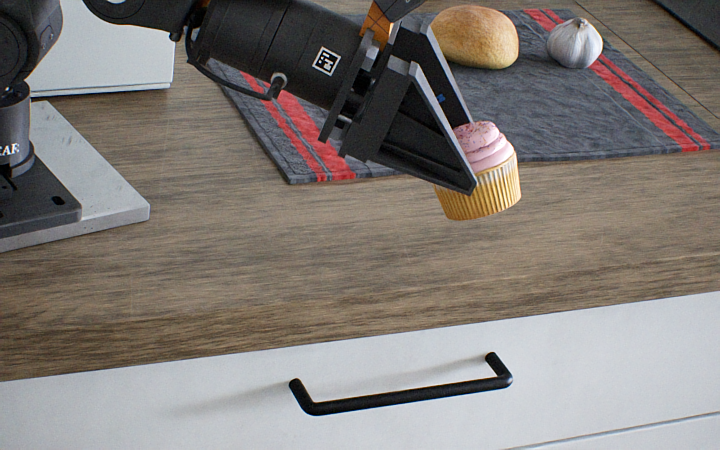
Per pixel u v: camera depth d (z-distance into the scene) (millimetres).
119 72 1255
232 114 1268
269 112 1271
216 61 1346
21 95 1072
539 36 1495
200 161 1190
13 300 991
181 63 1344
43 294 1002
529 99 1361
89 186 1104
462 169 1013
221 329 1022
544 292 1120
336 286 1058
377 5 987
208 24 998
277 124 1253
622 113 1361
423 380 1145
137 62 1256
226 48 1003
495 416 1195
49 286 1011
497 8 1558
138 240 1077
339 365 1106
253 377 1080
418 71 981
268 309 1029
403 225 1143
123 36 1239
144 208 1093
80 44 1228
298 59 998
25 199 1056
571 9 1584
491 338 1150
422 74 988
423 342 1126
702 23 1587
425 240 1128
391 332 1082
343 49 999
